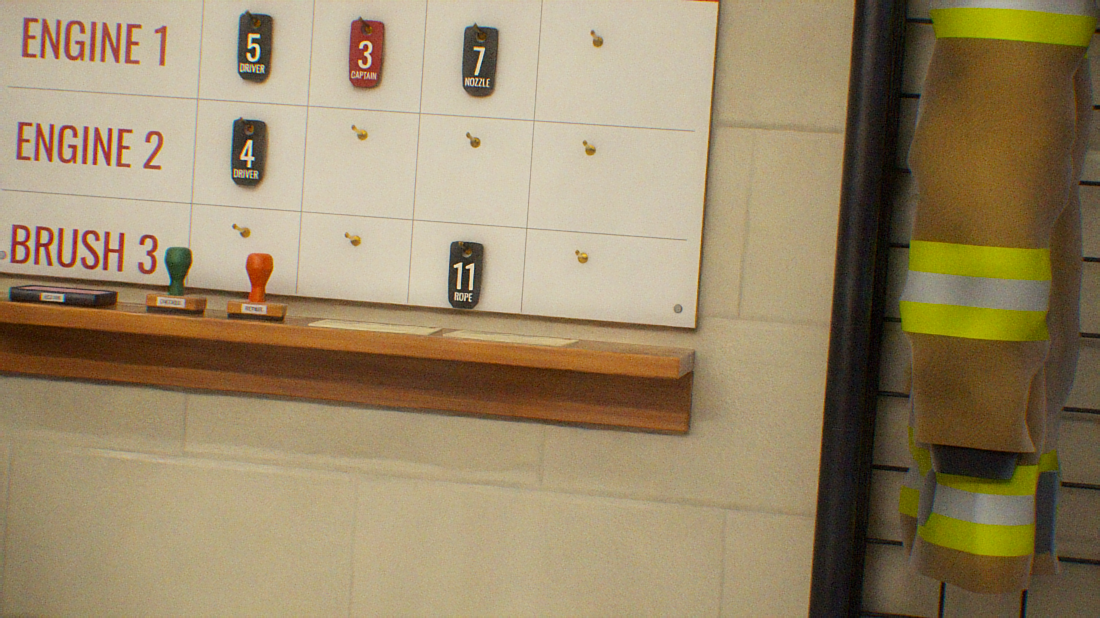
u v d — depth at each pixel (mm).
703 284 2357
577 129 2353
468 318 2406
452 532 2421
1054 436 1949
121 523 2492
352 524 2443
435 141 2383
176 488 2478
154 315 2336
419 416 2422
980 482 1824
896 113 2273
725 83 2342
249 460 2462
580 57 2349
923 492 1910
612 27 2341
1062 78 1779
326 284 2413
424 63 2381
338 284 2411
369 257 2403
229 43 2420
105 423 2490
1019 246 1761
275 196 2419
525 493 2405
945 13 1792
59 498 2504
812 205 2331
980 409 1787
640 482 2380
